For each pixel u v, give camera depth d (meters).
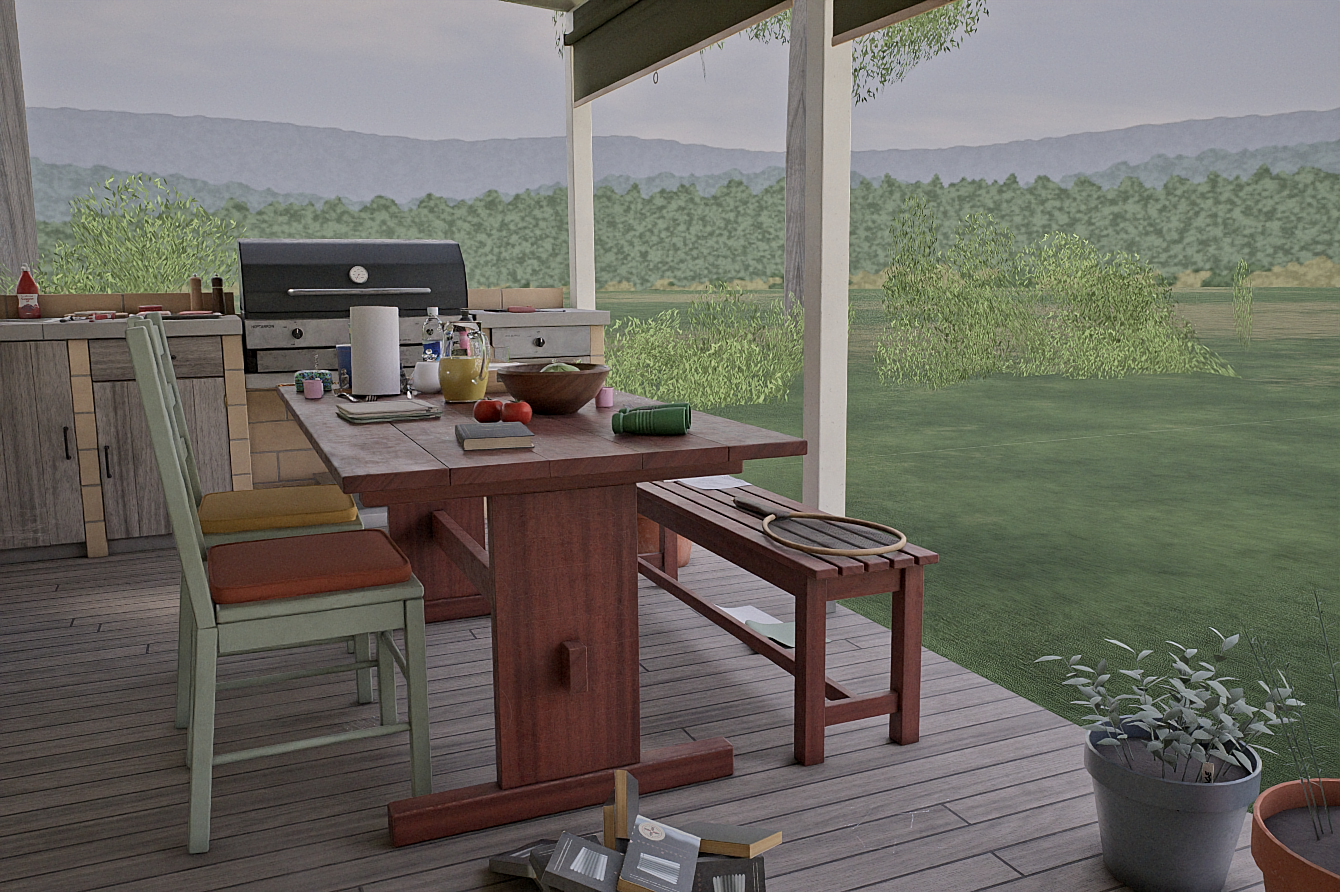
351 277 4.393
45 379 3.957
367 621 2.050
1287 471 5.690
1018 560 3.965
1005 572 3.806
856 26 2.887
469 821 2.034
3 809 2.148
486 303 5.177
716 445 1.964
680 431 2.076
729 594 3.560
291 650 3.057
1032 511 4.782
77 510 4.059
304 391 2.804
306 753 2.390
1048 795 2.169
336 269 4.393
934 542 4.242
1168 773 1.832
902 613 2.362
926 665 2.897
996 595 3.534
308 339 4.298
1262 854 1.466
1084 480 5.490
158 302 4.603
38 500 4.002
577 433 2.131
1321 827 1.518
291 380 4.326
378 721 2.560
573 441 2.027
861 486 5.383
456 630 3.219
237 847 1.996
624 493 2.080
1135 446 6.556
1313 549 4.086
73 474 4.037
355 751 2.398
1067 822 2.061
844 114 3.119
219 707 2.653
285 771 2.303
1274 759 2.327
